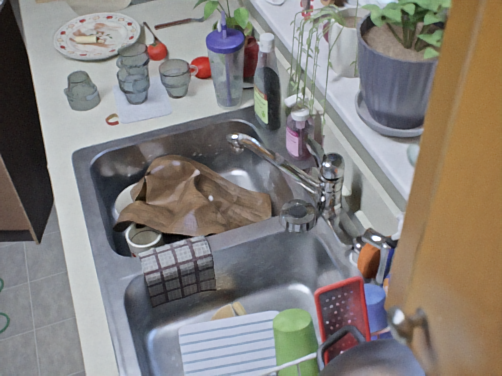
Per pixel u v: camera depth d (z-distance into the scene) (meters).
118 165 1.510
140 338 1.255
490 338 0.377
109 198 1.545
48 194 2.570
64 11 1.991
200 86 1.656
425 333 0.465
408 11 0.849
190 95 1.627
